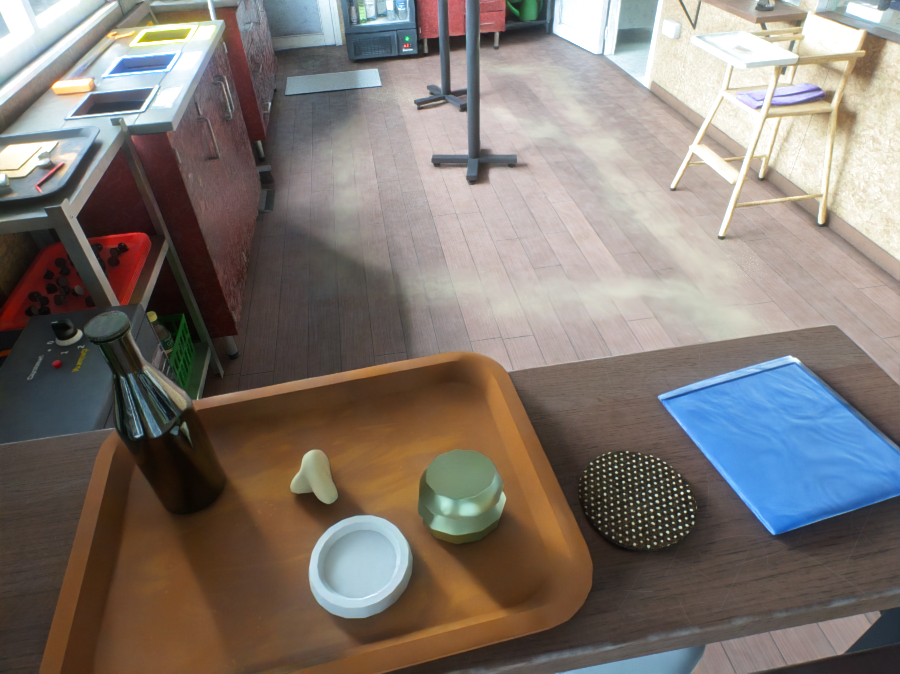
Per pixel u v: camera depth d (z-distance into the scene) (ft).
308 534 1.667
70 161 4.648
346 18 15.812
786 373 2.041
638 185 10.467
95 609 1.509
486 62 16.318
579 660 1.435
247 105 11.071
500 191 10.525
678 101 12.902
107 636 1.475
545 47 17.160
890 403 1.950
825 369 2.081
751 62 7.478
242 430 1.972
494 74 15.498
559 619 1.399
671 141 11.819
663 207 9.839
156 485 1.818
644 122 12.616
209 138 6.943
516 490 1.747
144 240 5.625
